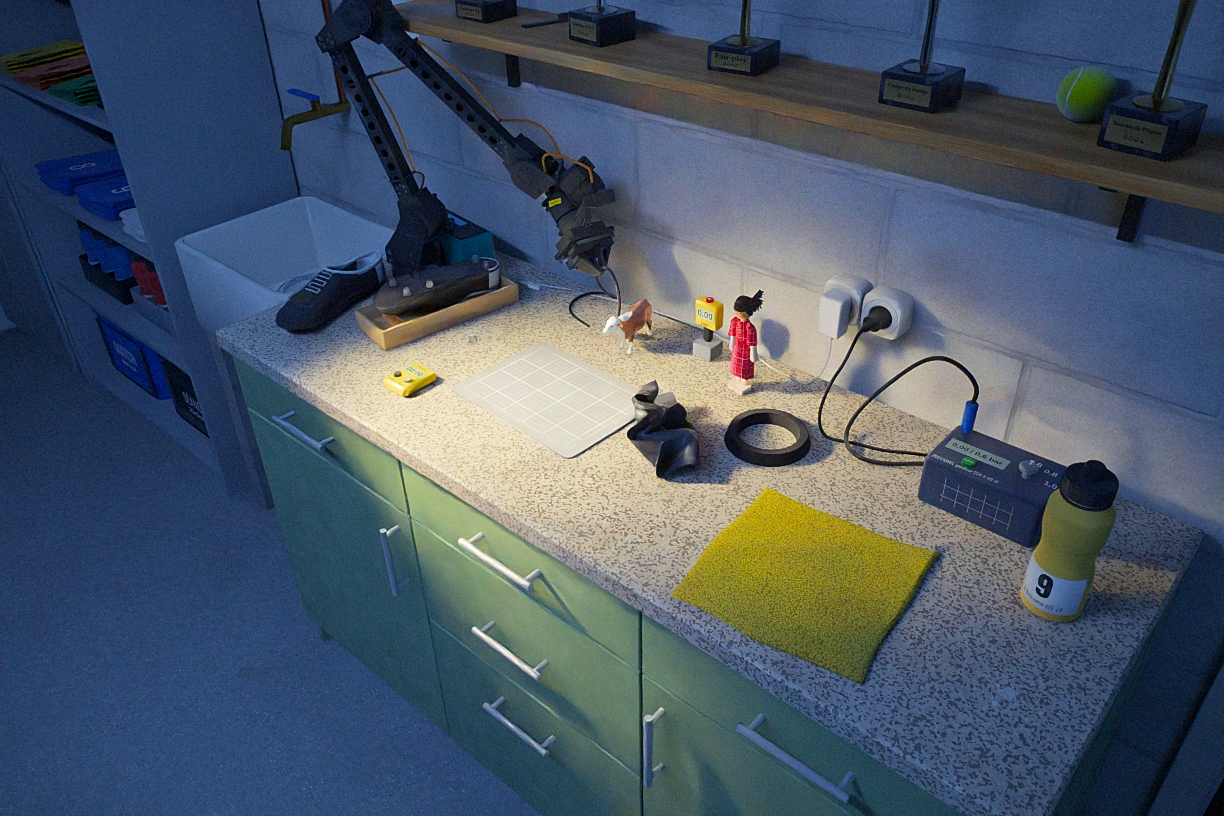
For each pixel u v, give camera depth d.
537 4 1.762
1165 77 1.046
